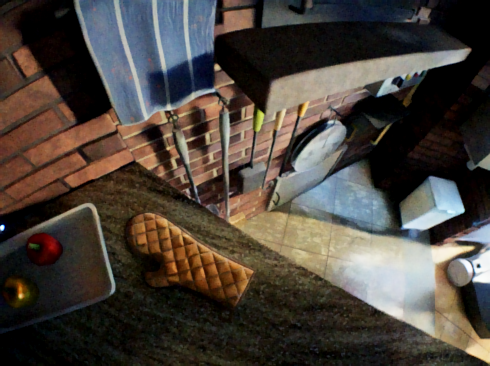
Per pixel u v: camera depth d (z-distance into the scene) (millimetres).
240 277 384
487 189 905
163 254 399
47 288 362
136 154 524
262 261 426
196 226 458
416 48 432
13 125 289
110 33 230
